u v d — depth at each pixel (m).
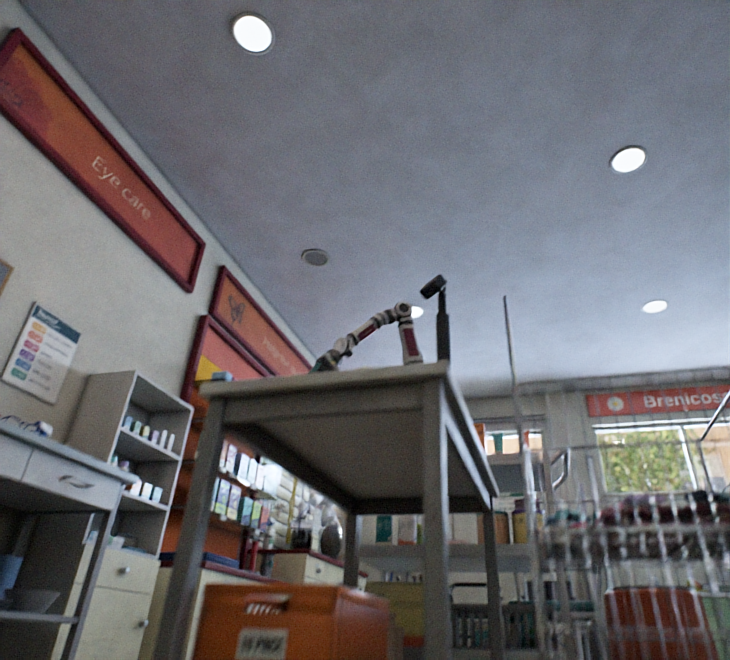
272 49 2.945
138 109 3.309
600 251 4.308
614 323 5.225
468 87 3.101
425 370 1.141
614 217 3.971
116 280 3.213
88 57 3.024
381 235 4.236
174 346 3.671
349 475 1.823
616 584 5.424
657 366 5.957
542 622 1.022
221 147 3.540
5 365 2.468
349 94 3.167
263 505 4.480
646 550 1.289
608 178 3.651
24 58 2.740
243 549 4.127
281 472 4.921
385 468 1.737
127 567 2.571
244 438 1.359
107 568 2.494
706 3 2.660
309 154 3.564
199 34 2.887
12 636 2.257
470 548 2.032
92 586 2.178
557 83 3.059
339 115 3.295
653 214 3.930
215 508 3.467
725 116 3.205
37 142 2.735
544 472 2.101
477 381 6.448
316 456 1.654
